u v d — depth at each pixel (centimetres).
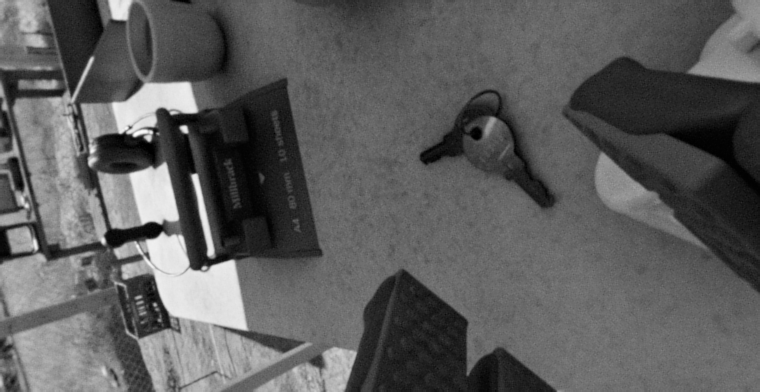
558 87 16.8
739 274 7.6
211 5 34.7
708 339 14.8
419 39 21.0
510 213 19.3
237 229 31.3
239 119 31.0
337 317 30.4
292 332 35.4
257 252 31.2
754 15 8.3
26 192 269.3
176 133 27.5
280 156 30.7
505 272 20.0
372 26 23.0
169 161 25.4
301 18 27.0
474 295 21.5
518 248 19.3
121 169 50.6
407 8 21.2
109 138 46.9
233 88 34.7
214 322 47.5
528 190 18.1
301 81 28.2
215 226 34.0
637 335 16.4
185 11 31.3
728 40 8.7
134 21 32.8
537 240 18.6
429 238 22.9
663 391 16.1
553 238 18.1
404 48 21.7
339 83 25.7
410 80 21.9
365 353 7.5
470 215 20.8
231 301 43.0
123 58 42.7
